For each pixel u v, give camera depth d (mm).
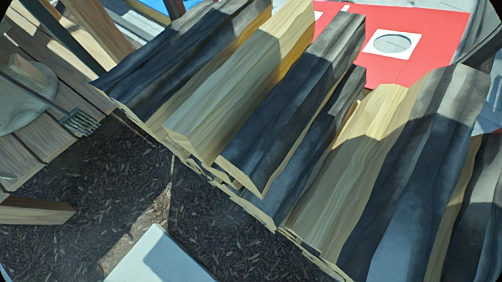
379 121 328
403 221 195
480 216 270
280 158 249
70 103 695
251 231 776
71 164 907
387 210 205
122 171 888
